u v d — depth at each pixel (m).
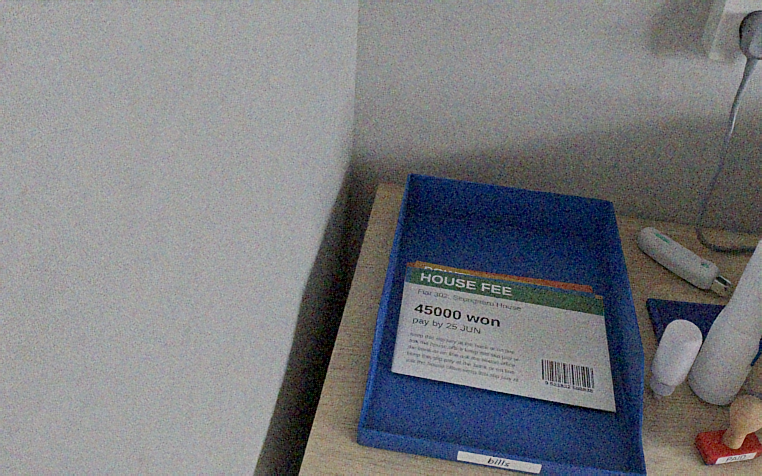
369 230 0.846
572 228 0.851
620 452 0.612
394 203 0.895
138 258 0.304
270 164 0.505
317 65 0.623
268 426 0.628
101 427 0.289
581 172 0.886
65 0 0.222
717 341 0.633
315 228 0.724
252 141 0.451
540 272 0.799
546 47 0.801
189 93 0.335
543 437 0.620
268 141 0.490
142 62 0.282
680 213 0.898
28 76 0.208
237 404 0.508
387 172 0.930
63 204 0.238
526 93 0.836
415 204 0.866
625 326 0.692
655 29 0.771
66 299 0.248
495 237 0.846
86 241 0.257
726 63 0.780
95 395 0.280
